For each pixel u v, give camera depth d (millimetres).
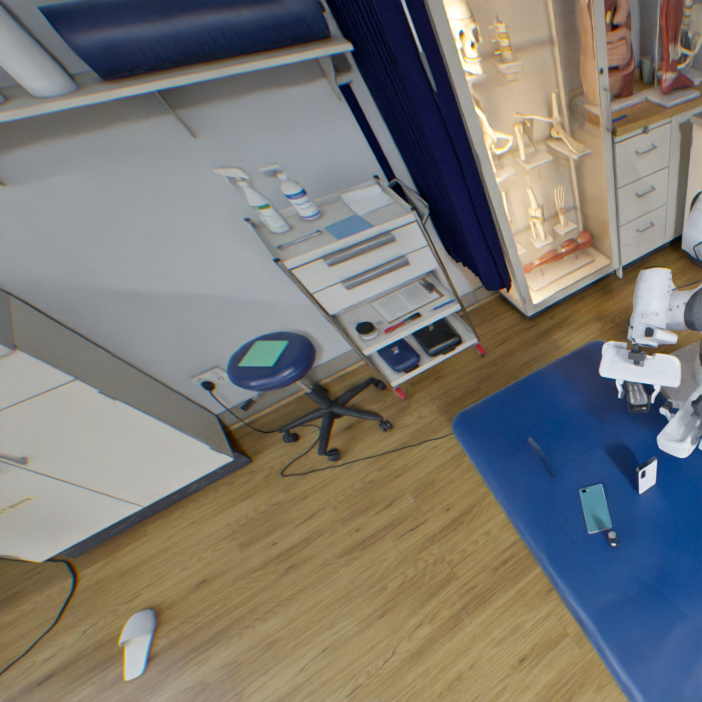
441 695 1439
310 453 1976
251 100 1415
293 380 1639
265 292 1794
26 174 1210
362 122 1644
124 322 1552
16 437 1299
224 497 1846
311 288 1543
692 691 888
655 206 2503
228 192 1520
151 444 1564
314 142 1593
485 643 1531
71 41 1034
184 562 1685
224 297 1708
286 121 1505
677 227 2782
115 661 1487
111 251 1417
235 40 1207
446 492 1869
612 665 927
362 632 1547
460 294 2463
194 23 1138
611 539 987
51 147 1209
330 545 1729
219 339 1789
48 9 1012
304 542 1735
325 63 1419
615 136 2003
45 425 1328
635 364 870
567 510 1116
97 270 1423
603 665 1495
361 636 1540
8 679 1454
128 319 1554
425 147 1483
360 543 1735
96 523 1607
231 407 1996
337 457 1932
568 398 1331
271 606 1595
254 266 1710
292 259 1445
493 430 1259
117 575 1654
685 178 2526
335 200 1708
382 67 1330
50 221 1291
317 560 1694
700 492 1150
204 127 1383
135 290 1517
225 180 1495
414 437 2032
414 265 1752
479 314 2536
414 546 1730
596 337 2434
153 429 1537
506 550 1724
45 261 1334
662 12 1878
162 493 1703
